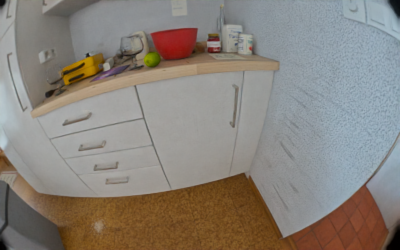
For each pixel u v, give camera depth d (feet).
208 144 2.309
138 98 1.618
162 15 2.467
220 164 2.725
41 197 2.307
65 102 1.227
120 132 1.792
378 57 0.289
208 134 2.181
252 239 2.065
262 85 1.888
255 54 2.112
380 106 0.391
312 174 1.319
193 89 1.701
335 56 0.777
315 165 1.274
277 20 1.361
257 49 2.040
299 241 1.700
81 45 2.255
